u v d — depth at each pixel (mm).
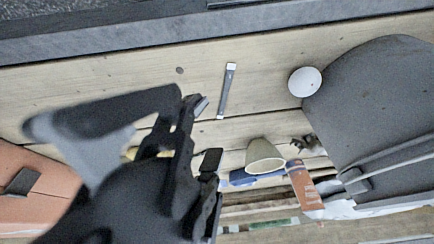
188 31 154
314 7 148
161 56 171
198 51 170
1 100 196
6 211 251
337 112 181
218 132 315
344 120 172
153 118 257
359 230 905
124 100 51
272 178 687
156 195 62
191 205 88
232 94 231
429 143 113
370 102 152
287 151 444
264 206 764
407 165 120
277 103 259
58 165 338
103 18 160
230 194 851
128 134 51
